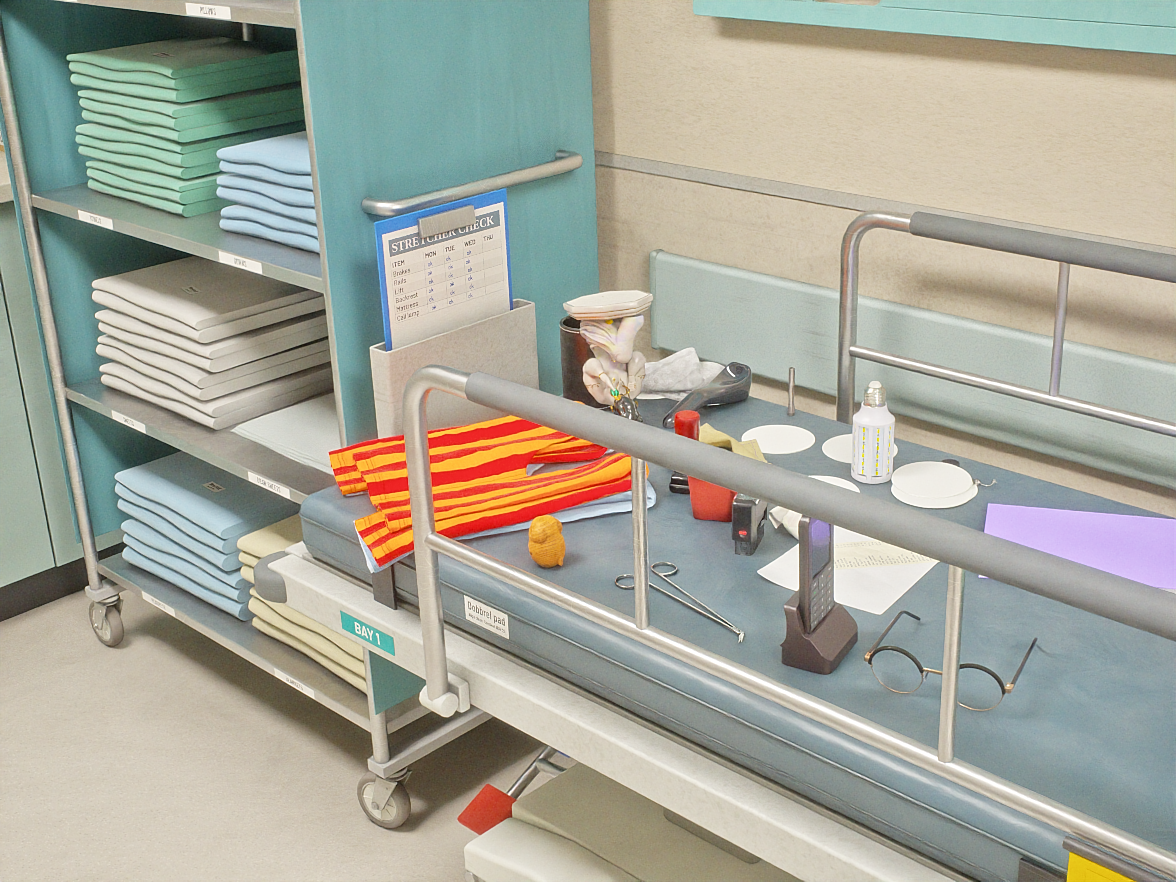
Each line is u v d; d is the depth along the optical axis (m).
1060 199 1.927
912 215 1.961
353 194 2.079
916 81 2.020
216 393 2.599
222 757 2.685
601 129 2.446
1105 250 1.789
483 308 2.123
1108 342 1.938
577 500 1.797
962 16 1.899
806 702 1.284
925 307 2.115
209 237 2.363
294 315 2.664
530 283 2.364
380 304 2.160
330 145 2.032
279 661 2.589
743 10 2.129
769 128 2.212
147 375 2.725
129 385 2.751
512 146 2.268
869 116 2.087
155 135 2.488
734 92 2.237
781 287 2.252
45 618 3.175
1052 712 1.397
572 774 2.035
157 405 2.716
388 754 2.399
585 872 1.842
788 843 1.403
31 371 3.017
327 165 2.037
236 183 2.344
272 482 2.395
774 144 2.214
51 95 2.689
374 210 2.077
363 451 1.948
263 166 2.294
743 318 2.322
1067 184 1.914
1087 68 1.851
